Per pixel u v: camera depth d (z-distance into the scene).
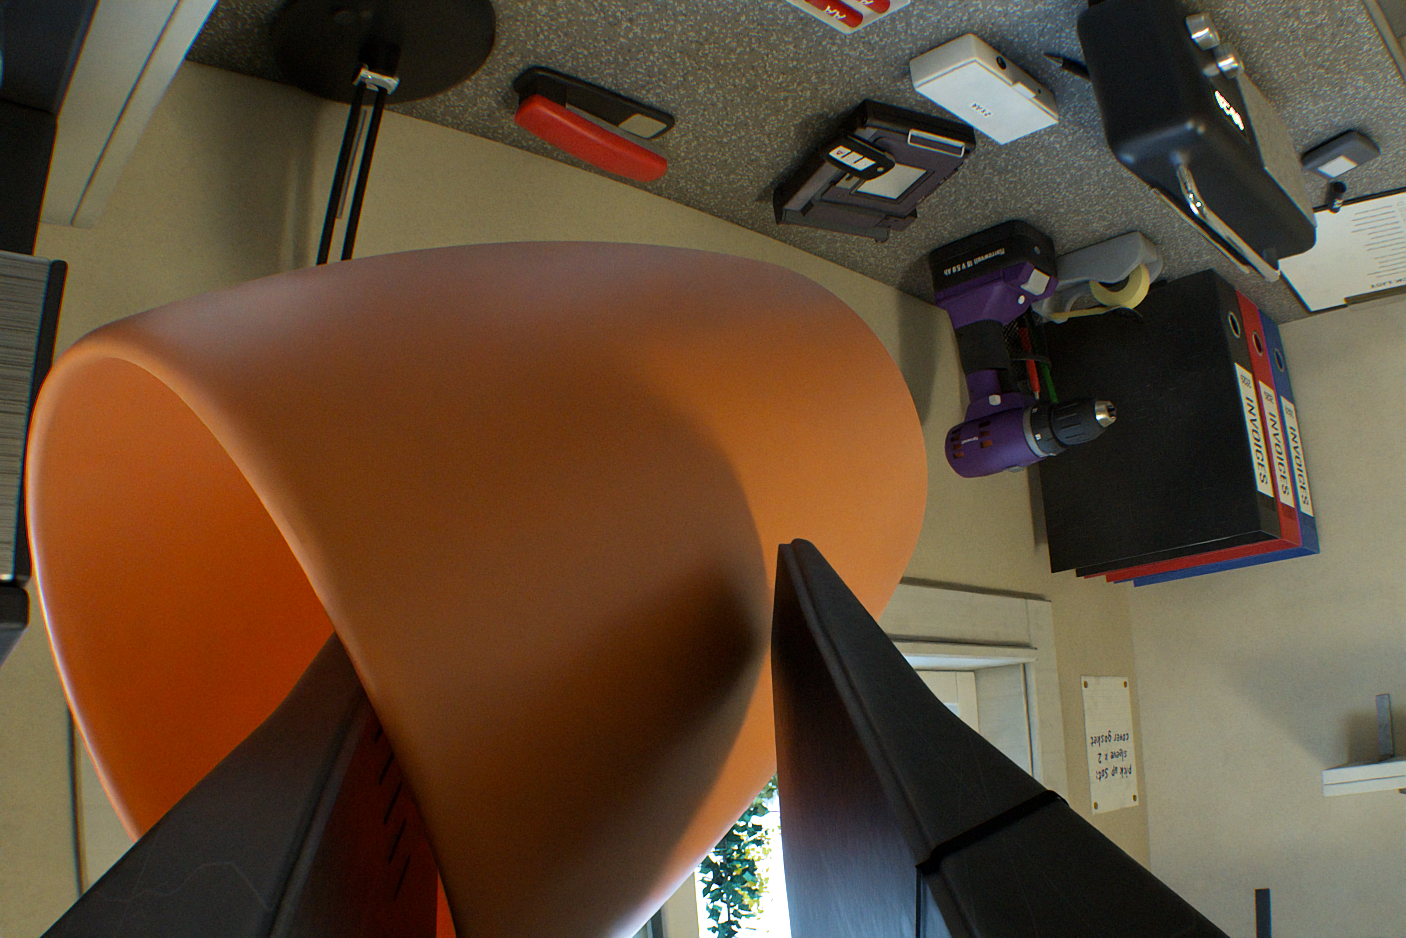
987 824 0.064
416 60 0.688
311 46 0.642
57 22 0.356
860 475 0.126
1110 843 0.064
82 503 0.107
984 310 1.120
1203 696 1.480
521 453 0.083
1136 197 1.033
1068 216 1.078
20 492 0.262
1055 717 1.341
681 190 0.986
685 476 0.097
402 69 0.695
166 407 0.109
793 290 0.137
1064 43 0.766
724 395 0.106
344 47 0.651
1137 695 1.549
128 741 0.121
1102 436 1.311
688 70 0.788
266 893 0.053
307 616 0.144
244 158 0.681
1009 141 0.872
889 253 1.156
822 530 0.116
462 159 0.832
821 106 0.858
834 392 0.126
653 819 0.093
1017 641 1.301
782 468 0.110
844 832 0.077
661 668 0.091
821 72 0.806
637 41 0.741
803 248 1.132
